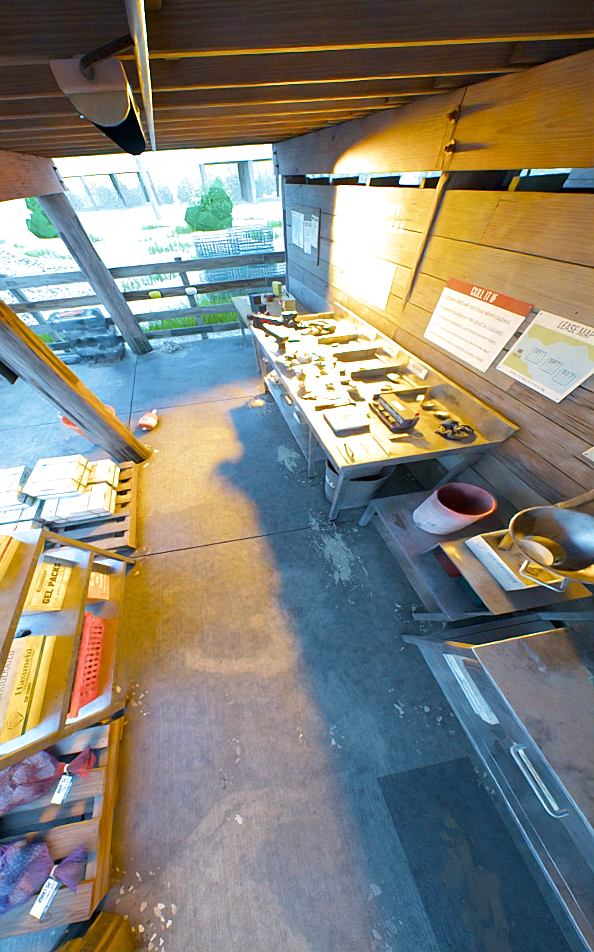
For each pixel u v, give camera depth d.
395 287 1.786
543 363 1.108
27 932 0.933
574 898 0.865
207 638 1.596
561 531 0.971
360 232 1.949
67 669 1.148
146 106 0.788
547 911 0.969
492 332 1.267
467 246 1.254
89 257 3.132
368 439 1.463
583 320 0.951
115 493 2.216
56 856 1.035
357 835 1.100
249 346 4.237
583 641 0.836
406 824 1.112
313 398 1.758
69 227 2.889
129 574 1.881
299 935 0.963
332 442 1.469
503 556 1.152
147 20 0.520
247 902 1.012
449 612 1.216
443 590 1.279
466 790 1.163
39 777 1.163
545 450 1.209
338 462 1.345
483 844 1.070
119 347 4.065
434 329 1.585
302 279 3.236
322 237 2.501
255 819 1.141
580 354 0.986
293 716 1.349
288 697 1.398
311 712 1.355
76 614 1.293
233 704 1.391
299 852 1.080
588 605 1.243
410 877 1.029
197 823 1.142
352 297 2.318
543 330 1.072
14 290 3.508
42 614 1.301
